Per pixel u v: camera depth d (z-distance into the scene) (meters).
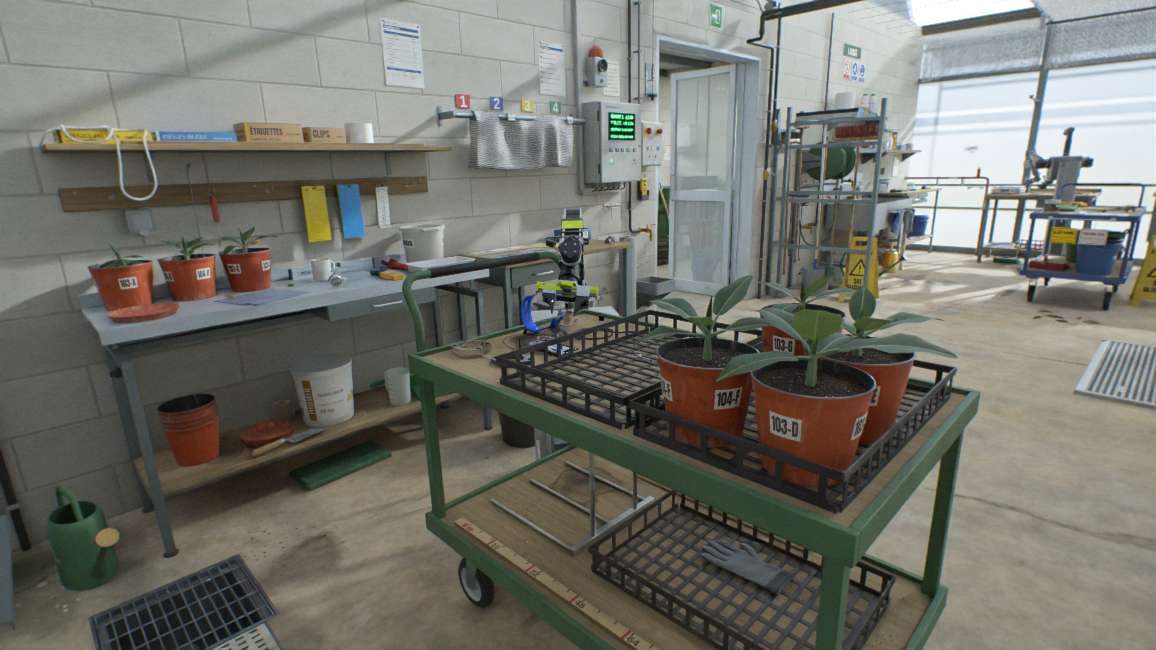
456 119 3.102
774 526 0.866
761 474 0.954
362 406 2.734
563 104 3.608
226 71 2.337
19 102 1.941
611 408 1.145
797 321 0.873
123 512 2.339
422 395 1.628
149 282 2.121
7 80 1.914
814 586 1.411
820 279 1.253
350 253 2.818
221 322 2.045
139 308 2.042
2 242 1.968
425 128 2.985
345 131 2.633
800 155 5.729
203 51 2.273
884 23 6.888
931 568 1.354
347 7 2.621
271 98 2.467
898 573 1.442
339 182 2.706
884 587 1.357
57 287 2.086
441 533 1.682
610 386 1.366
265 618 1.768
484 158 3.081
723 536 1.610
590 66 3.656
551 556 1.547
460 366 1.536
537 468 2.003
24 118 1.956
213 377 2.488
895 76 7.412
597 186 3.811
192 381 2.434
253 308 2.110
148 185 2.207
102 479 2.273
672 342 1.147
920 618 1.303
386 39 2.768
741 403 1.032
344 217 2.712
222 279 2.429
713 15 4.524
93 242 2.135
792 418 0.884
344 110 2.687
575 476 1.944
